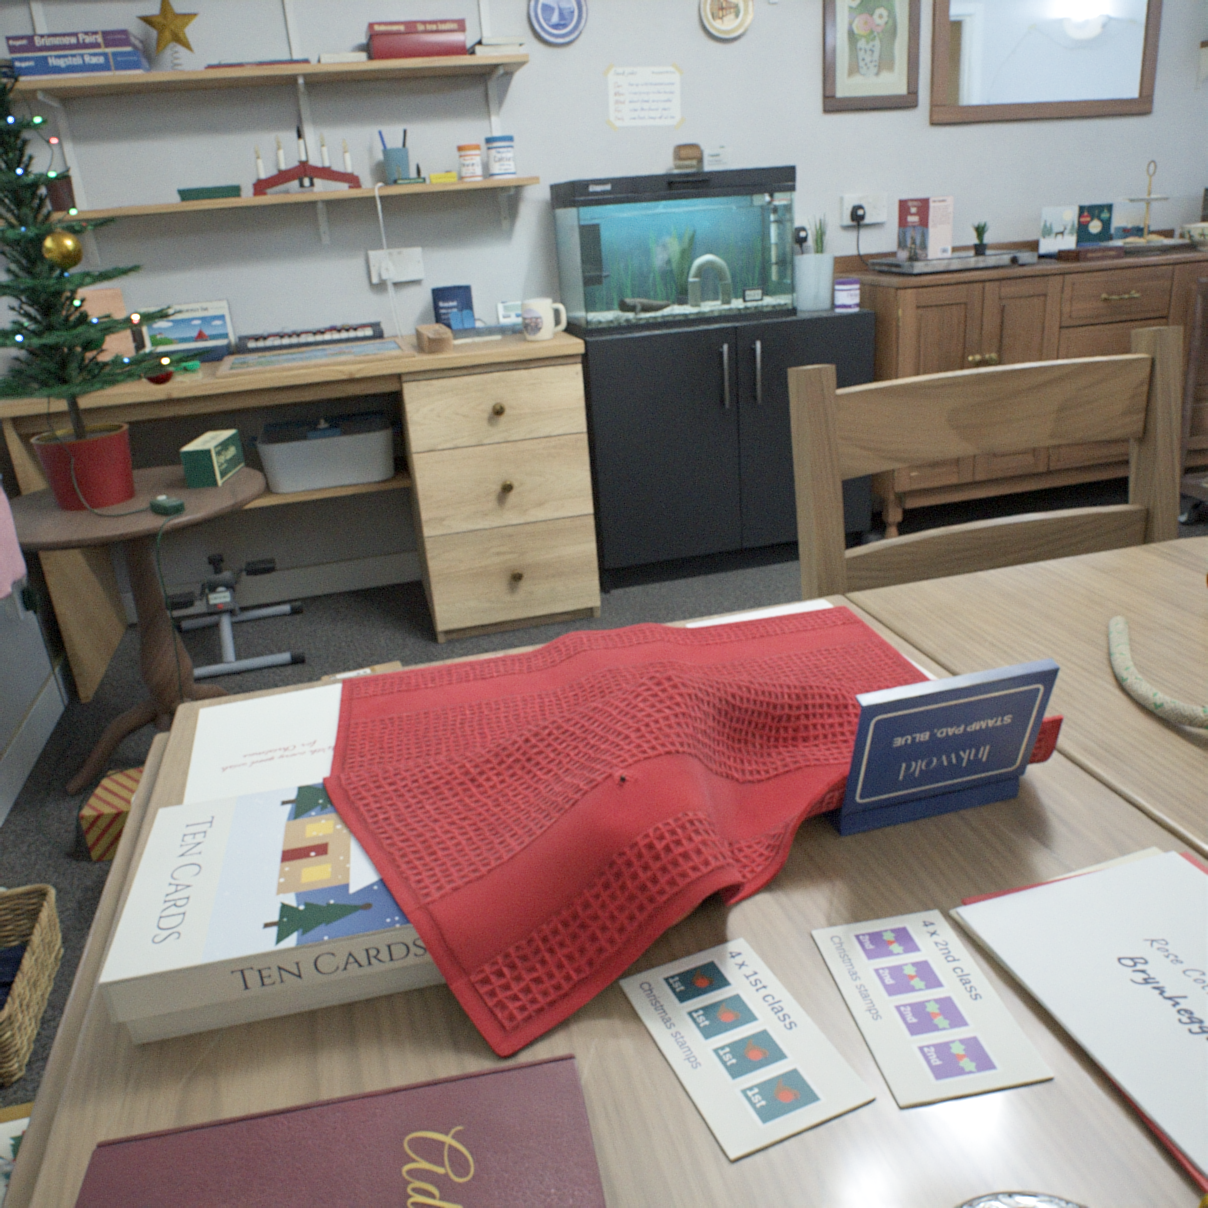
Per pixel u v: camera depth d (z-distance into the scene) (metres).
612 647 0.716
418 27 2.518
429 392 2.466
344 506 3.076
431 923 0.410
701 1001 0.408
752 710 0.545
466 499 2.579
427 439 2.503
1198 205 3.450
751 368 2.821
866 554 0.906
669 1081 0.374
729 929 0.450
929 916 0.445
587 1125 0.336
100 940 0.505
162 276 2.741
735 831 0.507
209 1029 0.413
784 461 2.942
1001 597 0.782
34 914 1.610
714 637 0.738
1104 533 0.974
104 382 1.717
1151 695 0.597
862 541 3.120
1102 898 0.440
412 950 0.417
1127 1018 0.376
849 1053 0.380
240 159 2.693
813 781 0.531
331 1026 0.411
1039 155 3.247
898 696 0.462
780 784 0.534
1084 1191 0.320
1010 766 0.513
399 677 0.714
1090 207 3.221
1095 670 0.657
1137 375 0.936
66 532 1.717
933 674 0.668
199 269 2.758
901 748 0.482
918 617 0.757
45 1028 1.471
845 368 2.891
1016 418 0.937
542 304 2.521
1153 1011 0.378
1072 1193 0.320
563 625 2.769
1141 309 3.020
